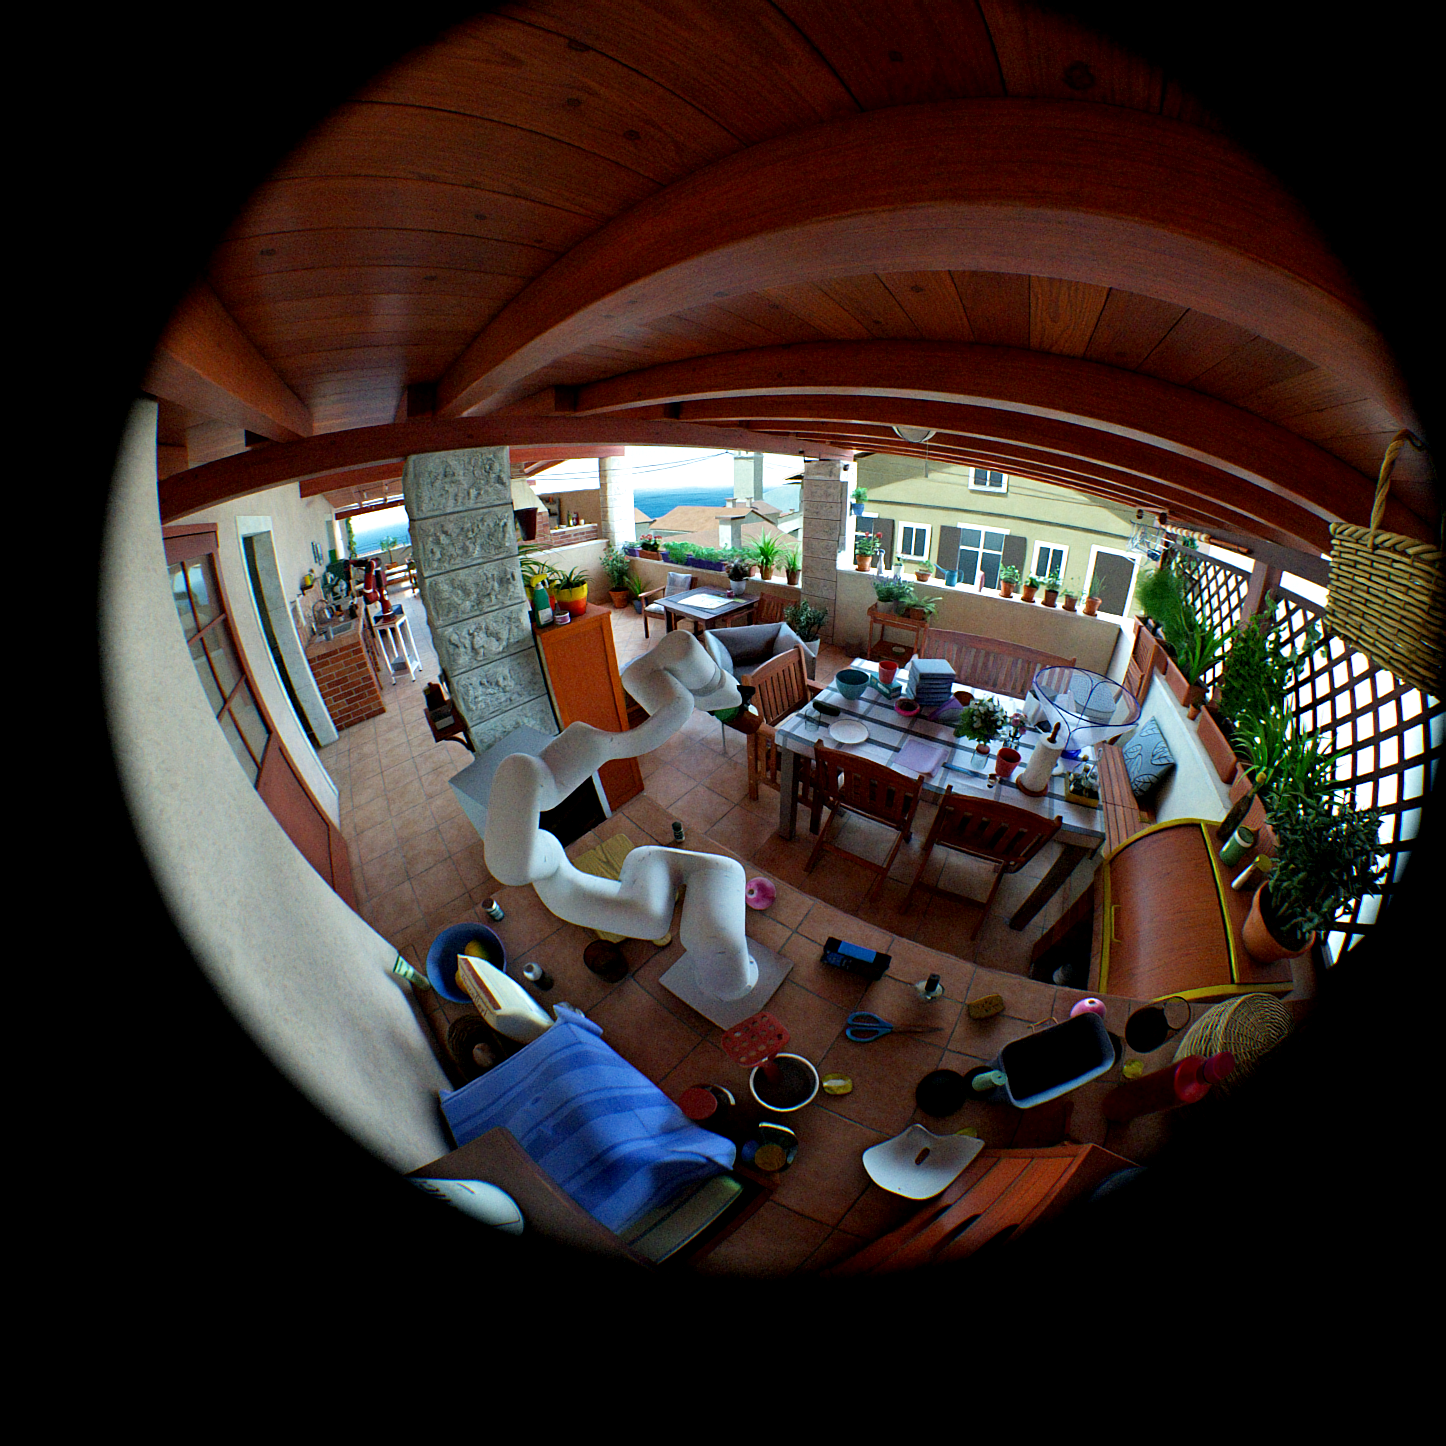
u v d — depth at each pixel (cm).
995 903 143.5
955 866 170.6
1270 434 29.1
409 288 29.2
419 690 308.1
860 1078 34.0
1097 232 11.0
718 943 40.2
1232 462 37.1
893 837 195.6
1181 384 39.0
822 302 56.1
